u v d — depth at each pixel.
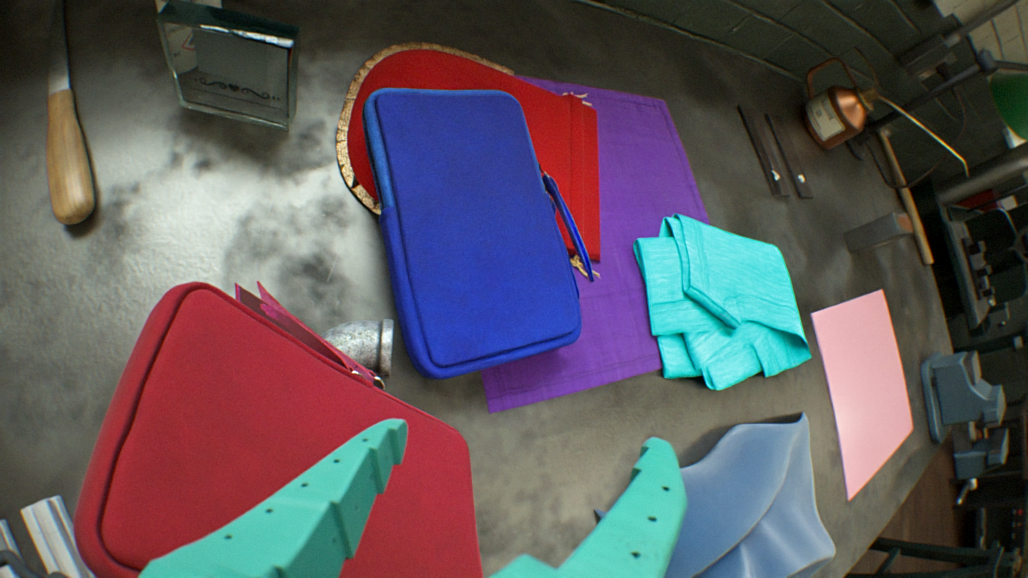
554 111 0.353
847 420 0.445
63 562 0.138
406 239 0.241
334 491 0.082
